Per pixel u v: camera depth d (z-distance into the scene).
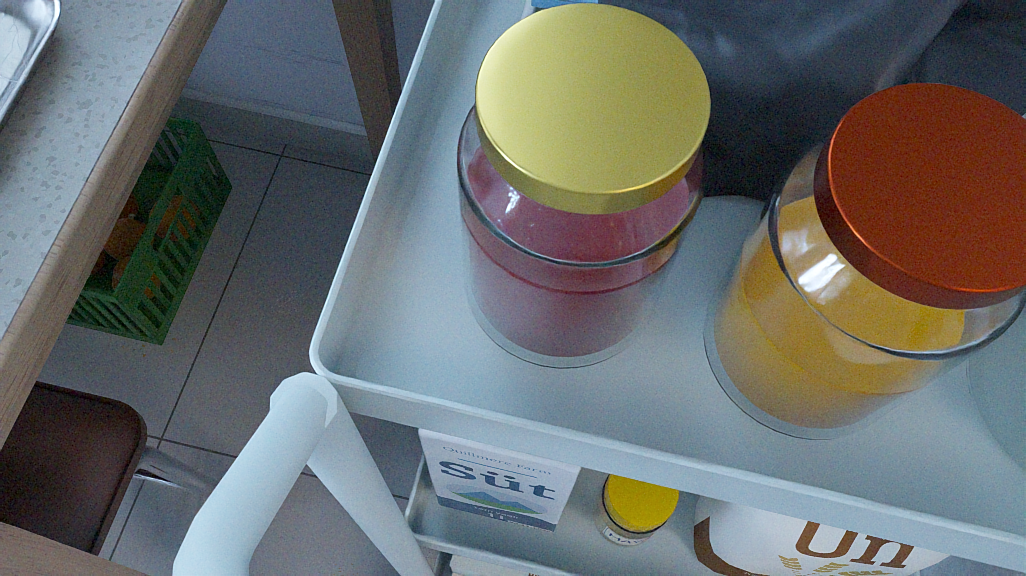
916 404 0.315
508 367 0.317
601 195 0.214
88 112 0.396
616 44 0.233
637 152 0.218
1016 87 0.322
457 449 0.454
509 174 0.221
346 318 0.309
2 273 0.360
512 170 0.218
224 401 1.111
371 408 0.295
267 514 0.224
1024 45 0.325
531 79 0.227
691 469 0.271
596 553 0.608
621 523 0.544
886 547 0.476
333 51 1.070
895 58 0.268
